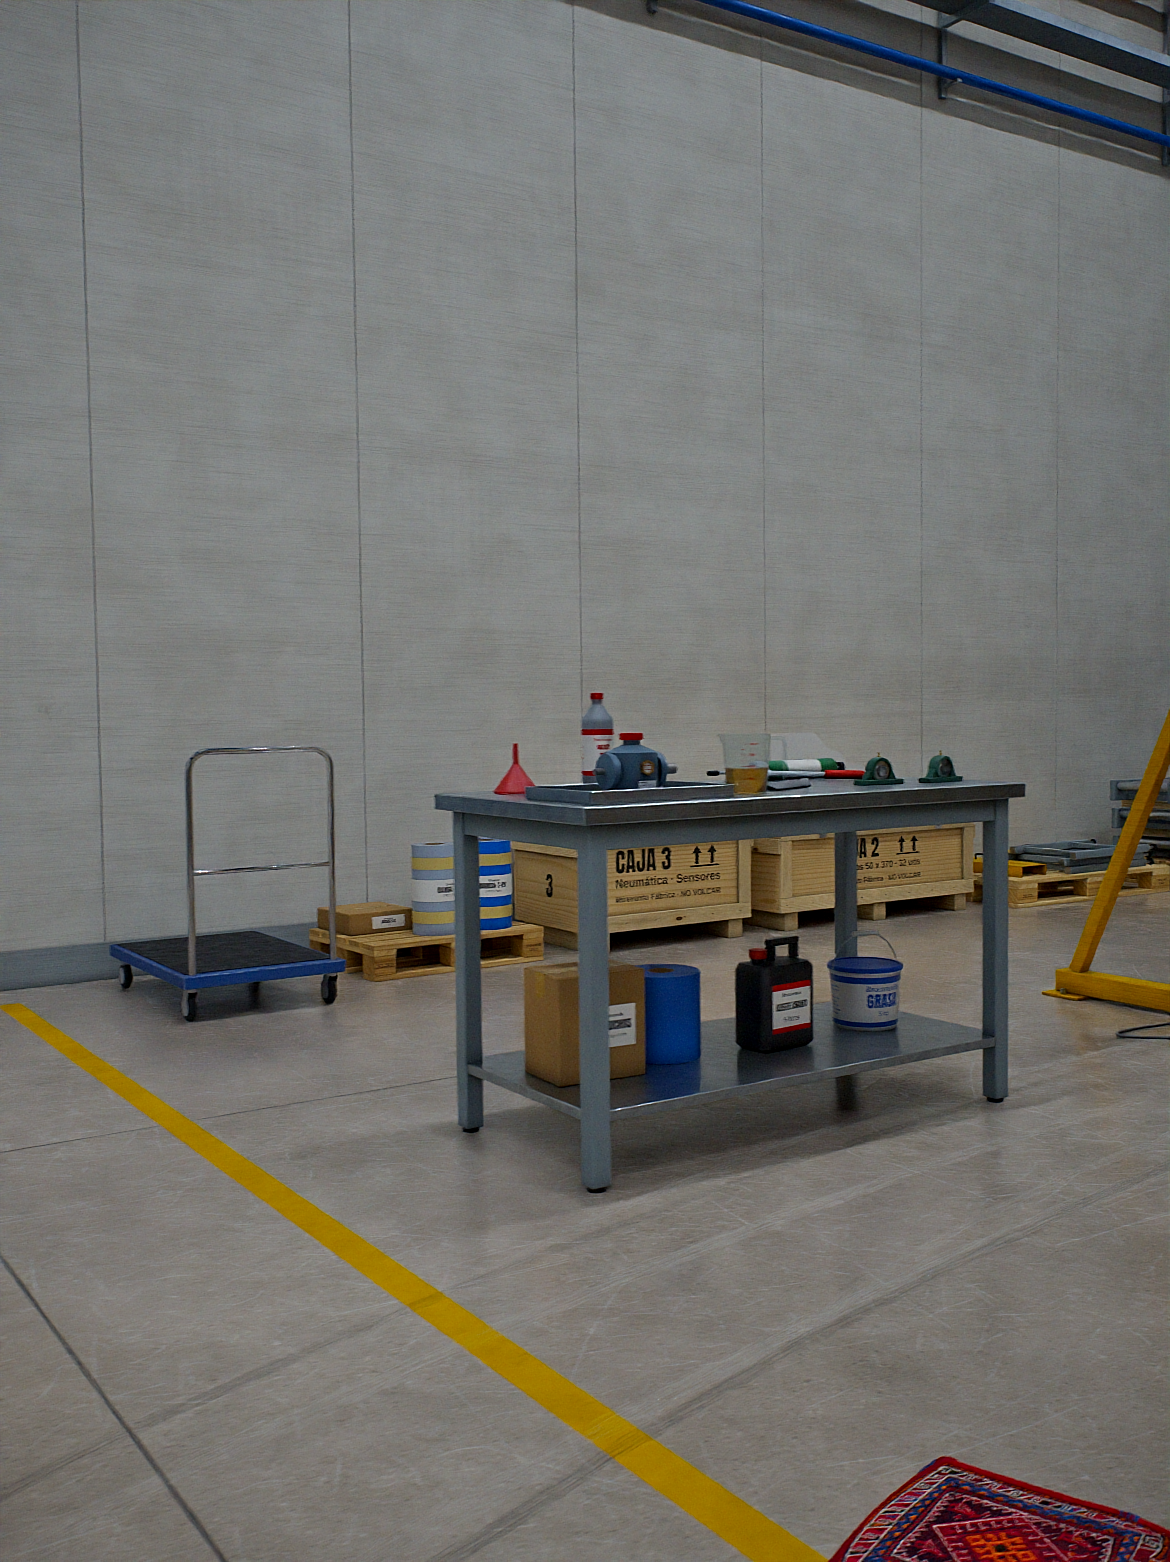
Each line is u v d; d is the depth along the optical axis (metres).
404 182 6.636
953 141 8.489
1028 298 8.876
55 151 5.821
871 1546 1.890
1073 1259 2.893
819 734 8.097
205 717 6.227
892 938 6.834
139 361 6.026
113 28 5.925
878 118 8.169
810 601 8.027
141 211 6.010
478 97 6.823
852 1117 3.898
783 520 7.904
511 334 6.961
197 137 6.123
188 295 6.125
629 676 7.397
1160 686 9.693
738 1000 3.892
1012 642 8.909
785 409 7.884
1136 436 9.469
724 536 7.691
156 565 6.093
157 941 5.917
